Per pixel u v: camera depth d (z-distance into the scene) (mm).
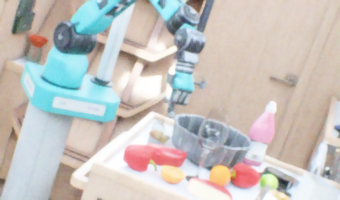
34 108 2741
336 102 3874
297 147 4013
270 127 2508
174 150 2311
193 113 4113
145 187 2085
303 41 3891
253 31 3941
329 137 3133
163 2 2391
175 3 2355
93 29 2622
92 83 2853
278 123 4012
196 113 4109
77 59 2705
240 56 3986
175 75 2308
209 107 4085
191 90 2311
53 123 2738
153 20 4066
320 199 2216
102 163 2112
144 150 2177
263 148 2529
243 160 2538
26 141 2773
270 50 3941
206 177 2316
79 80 2714
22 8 3708
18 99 3805
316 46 3871
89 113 2700
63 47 2664
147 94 3921
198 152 2344
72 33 2633
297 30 3886
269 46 3938
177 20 2335
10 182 2835
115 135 3850
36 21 3973
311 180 2218
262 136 2509
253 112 4032
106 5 2562
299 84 3933
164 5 2388
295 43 3903
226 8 3950
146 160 2169
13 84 3794
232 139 2546
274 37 3922
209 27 3993
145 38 4031
